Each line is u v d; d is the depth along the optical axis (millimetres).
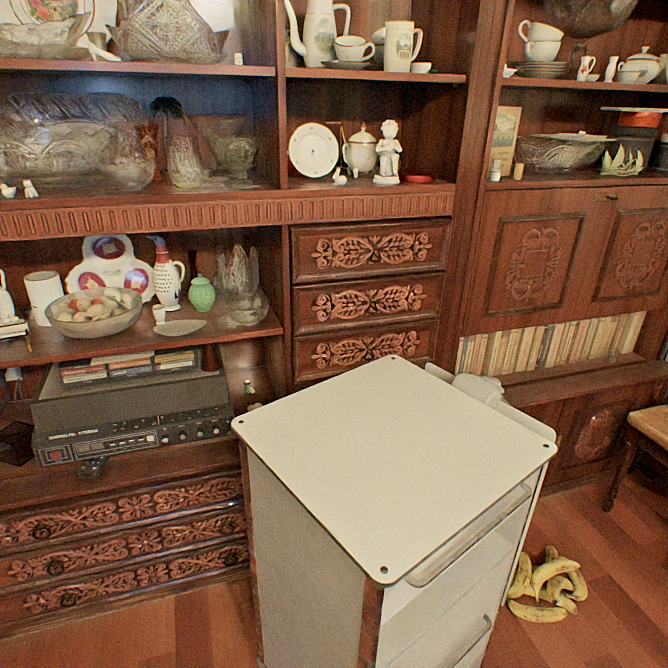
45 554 1247
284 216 1113
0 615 1293
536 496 1015
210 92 1259
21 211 940
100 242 1332
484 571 918
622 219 1444
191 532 1373
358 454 819
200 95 1255
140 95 1213
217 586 1516
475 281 1374
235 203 1065
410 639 799
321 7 1082
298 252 1156
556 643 1374
